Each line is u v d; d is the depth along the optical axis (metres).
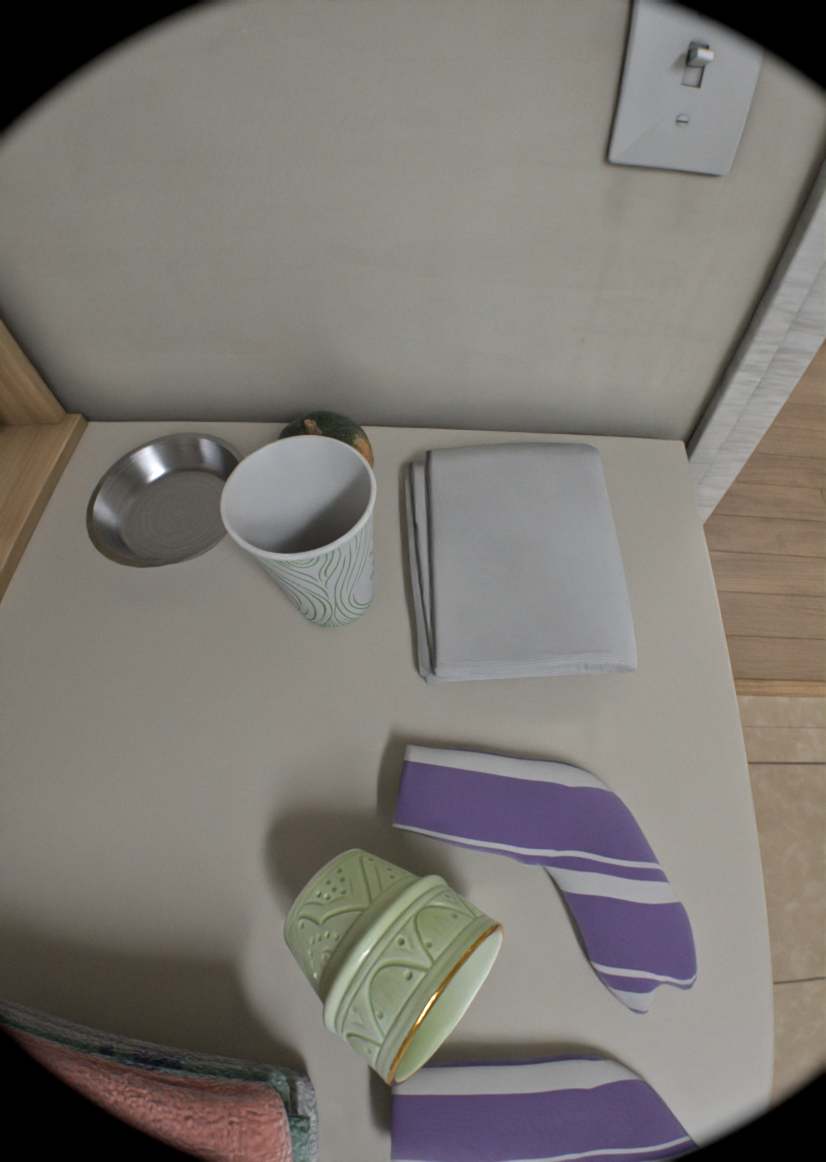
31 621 0.361
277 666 0.344
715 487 0.496
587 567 0.349
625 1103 0.217
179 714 0.329
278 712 0.329
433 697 0.333
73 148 0.273
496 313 0.369
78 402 0.461
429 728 0.324
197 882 0.282
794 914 1.019
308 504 0.333
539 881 0.282
